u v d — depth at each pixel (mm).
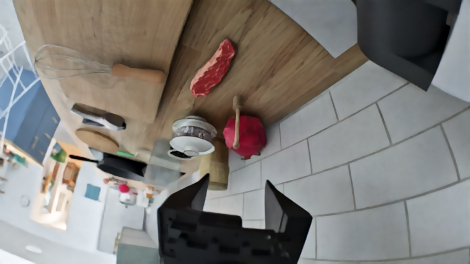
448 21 113
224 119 443
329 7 173
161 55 253
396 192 165
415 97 167
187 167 825
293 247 118
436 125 135
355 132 249
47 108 1712
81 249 2712
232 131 373
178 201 126
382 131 207
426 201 126
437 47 60
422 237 114
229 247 102
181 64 296
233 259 97
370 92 237
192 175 924
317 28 202
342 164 256
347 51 238
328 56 254
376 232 170
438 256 86
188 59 286
